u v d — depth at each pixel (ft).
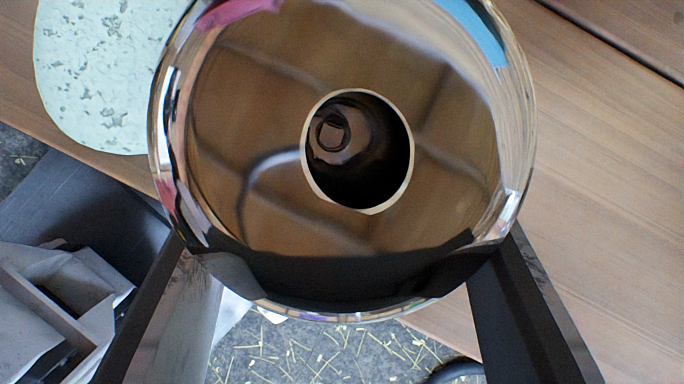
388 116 0.259
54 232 3.102
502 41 0.310
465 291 0.764
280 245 0.313
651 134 0.747
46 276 2.383
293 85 0.301
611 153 0.748
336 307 0.325
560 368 0.263
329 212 0.312
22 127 0.706
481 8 0.308
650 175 0.755
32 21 0.689
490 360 0.353
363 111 0.338
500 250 0.353
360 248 0.316
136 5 0.566
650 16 0.726
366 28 0.299
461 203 0.315
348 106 0.351
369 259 0.317
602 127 0.743
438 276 0.324
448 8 0.301
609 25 0.725
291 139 0.305
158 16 0.569
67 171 3.060
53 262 2.281
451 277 0.328
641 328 0.785
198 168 0.306
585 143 0.745
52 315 1.907
